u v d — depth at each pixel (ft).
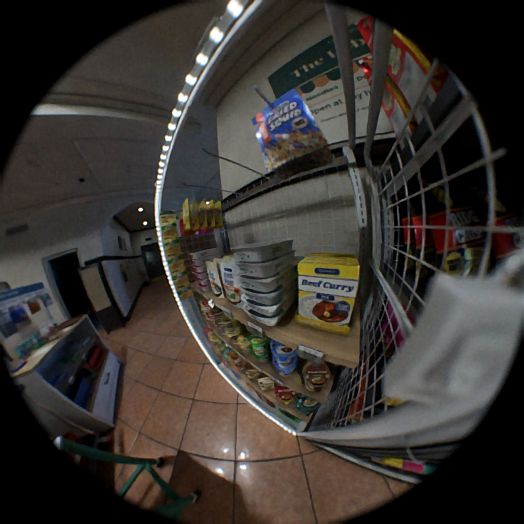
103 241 4.091
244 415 1.480
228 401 1.871
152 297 9.657
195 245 2.615
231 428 1.116
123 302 5.477
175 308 7.438
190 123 2.373
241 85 1.084
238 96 1.329
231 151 2.217
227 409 1.627
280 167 0.487
